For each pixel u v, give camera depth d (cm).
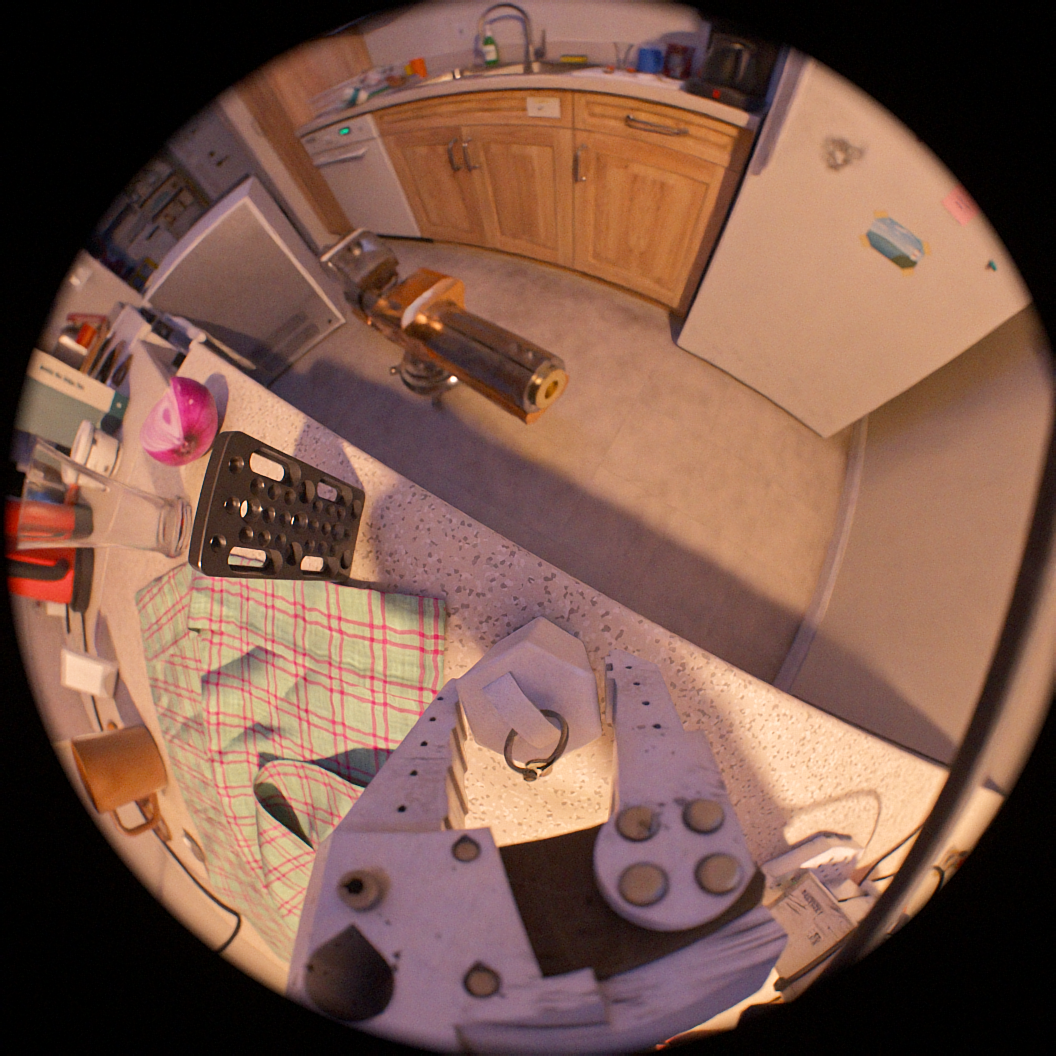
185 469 17.8
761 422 109.0
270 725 13.9
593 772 12.9
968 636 30.3
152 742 13.3
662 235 79.8
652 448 109.7
